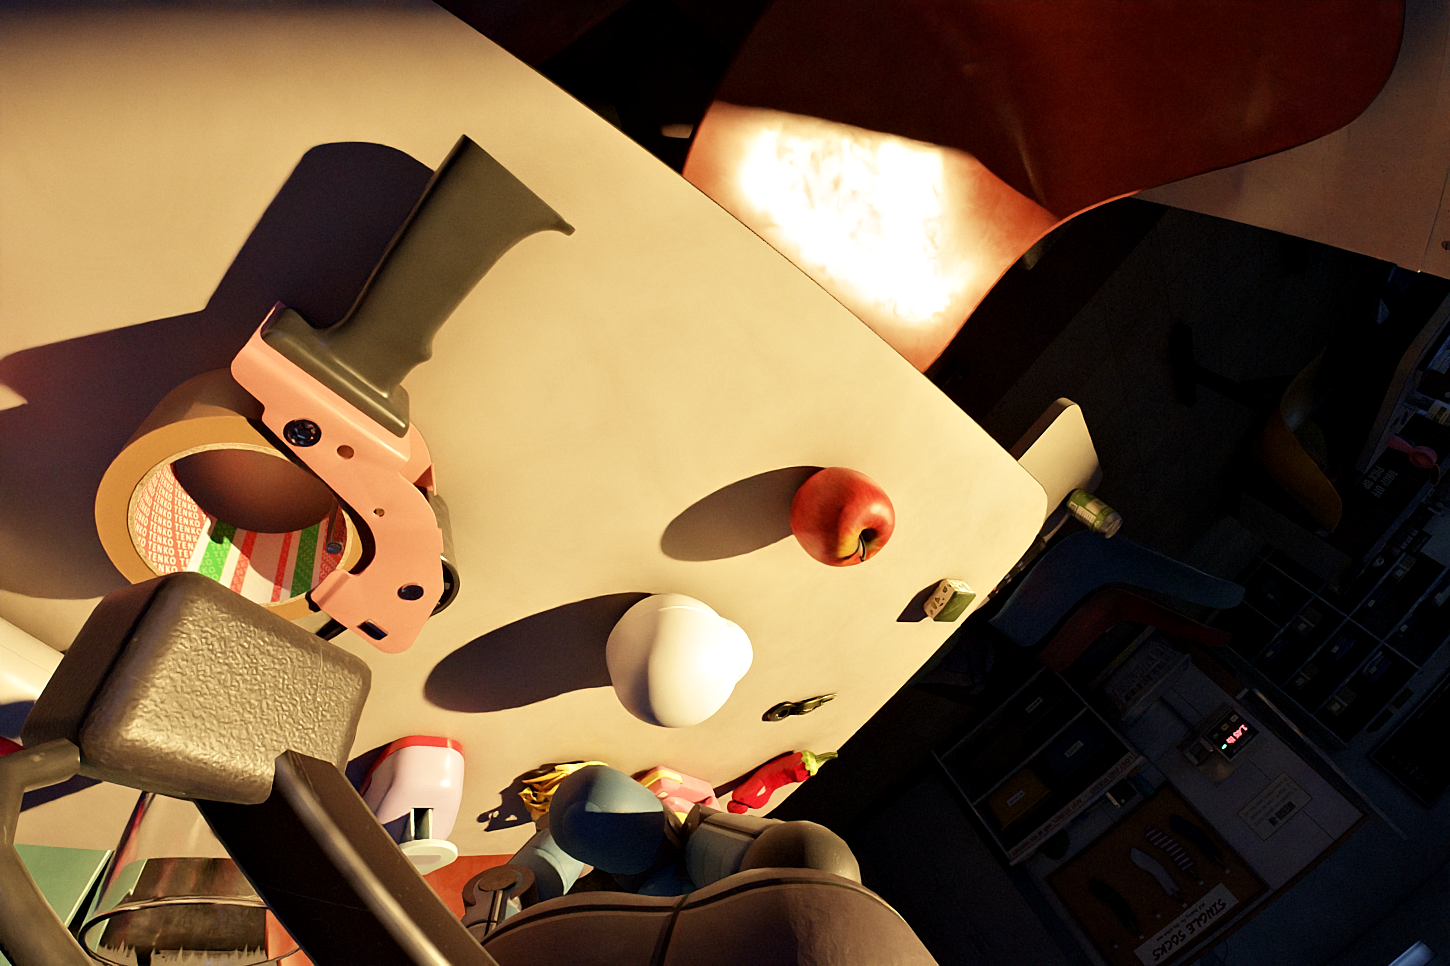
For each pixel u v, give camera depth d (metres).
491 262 0.187
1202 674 2.731
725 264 0.262
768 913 0.057
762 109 0.472
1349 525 2.494
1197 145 0.443
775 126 0.489
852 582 0.459
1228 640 1.460
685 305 0.266
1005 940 2.503
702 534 0.357
